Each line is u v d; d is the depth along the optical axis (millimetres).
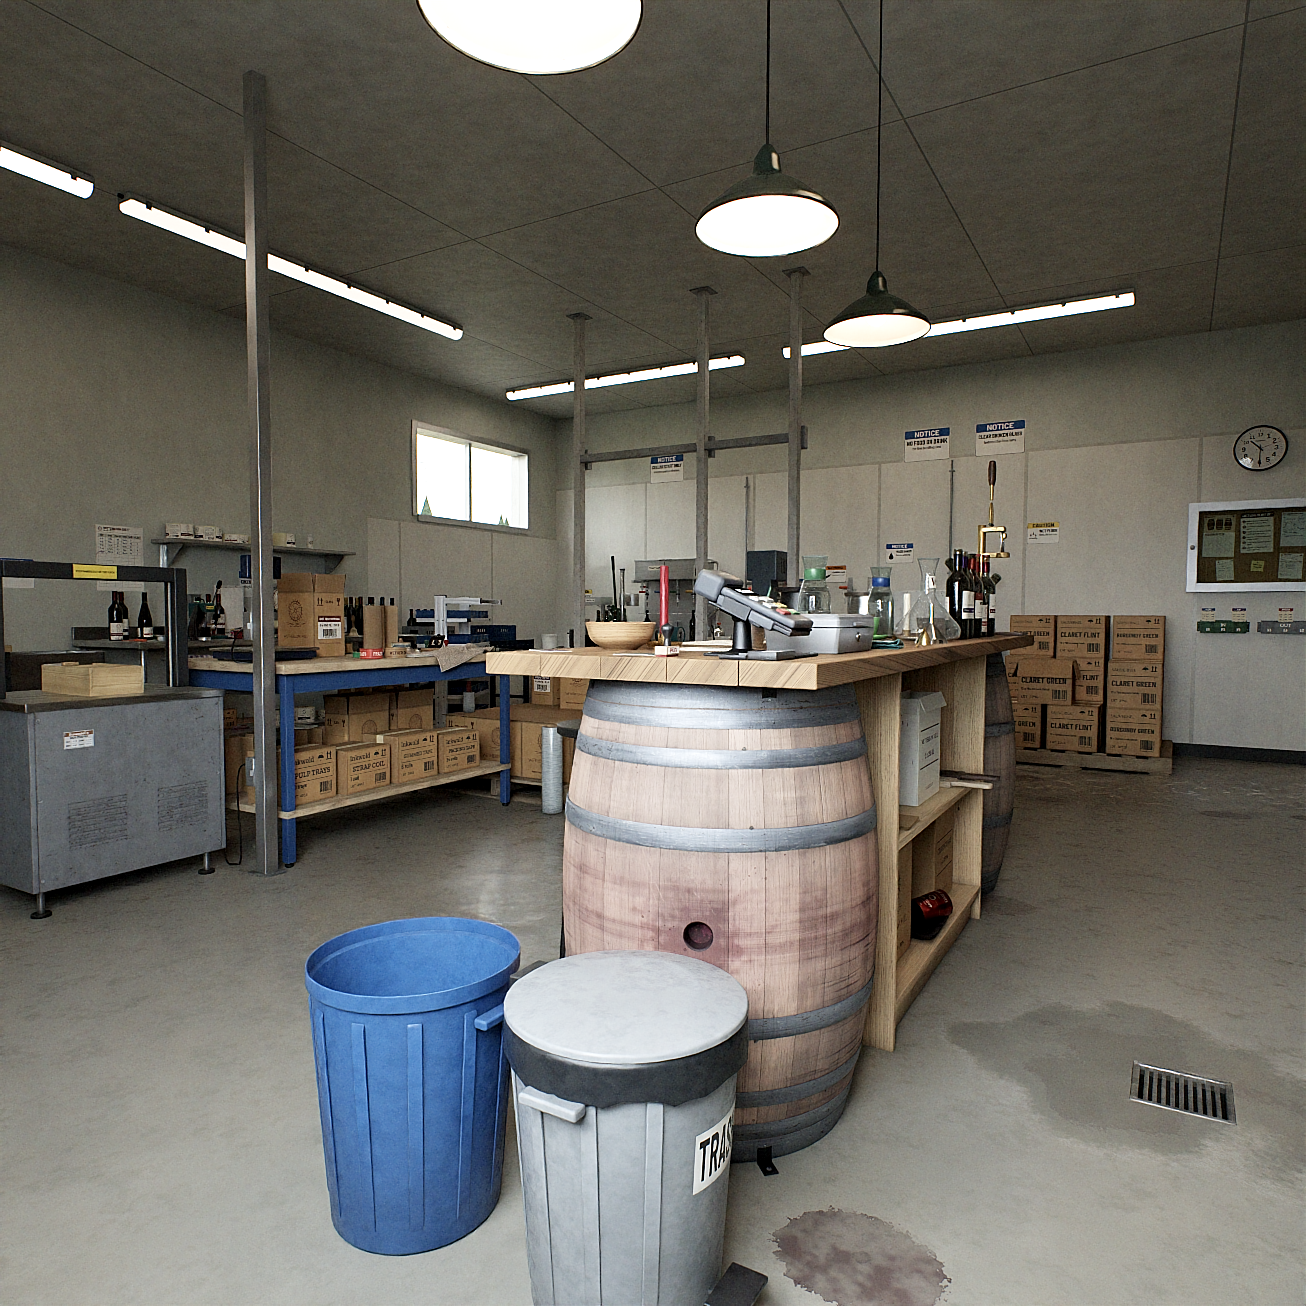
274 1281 1424
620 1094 1210
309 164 4200
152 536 5920
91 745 3197
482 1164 1540
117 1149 1772
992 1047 2205
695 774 1665
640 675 1643
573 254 5240
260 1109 1917
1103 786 5577
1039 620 6995
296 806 3815
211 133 3931
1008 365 7331
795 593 2681
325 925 3045
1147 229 4870
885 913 2173
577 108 3725
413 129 3892
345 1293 1400
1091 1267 1462
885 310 2726
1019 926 3062
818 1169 1717
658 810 1679
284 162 4182
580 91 3604
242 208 4660
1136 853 4009
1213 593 6662
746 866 1644
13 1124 1857
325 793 3976
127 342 5746
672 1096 1221
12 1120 1872
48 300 5340
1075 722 6205
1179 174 4262
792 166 4200
